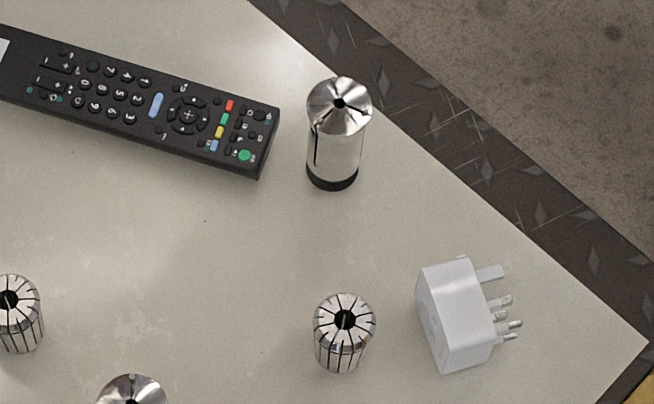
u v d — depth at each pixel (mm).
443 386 950
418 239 988
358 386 952
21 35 1030
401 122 1021
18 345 948
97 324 972
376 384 952
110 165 1014
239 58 1041
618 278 974
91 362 963
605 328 961
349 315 930
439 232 989
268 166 1010
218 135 996
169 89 1011
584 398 944
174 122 1002
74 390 956
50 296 980
